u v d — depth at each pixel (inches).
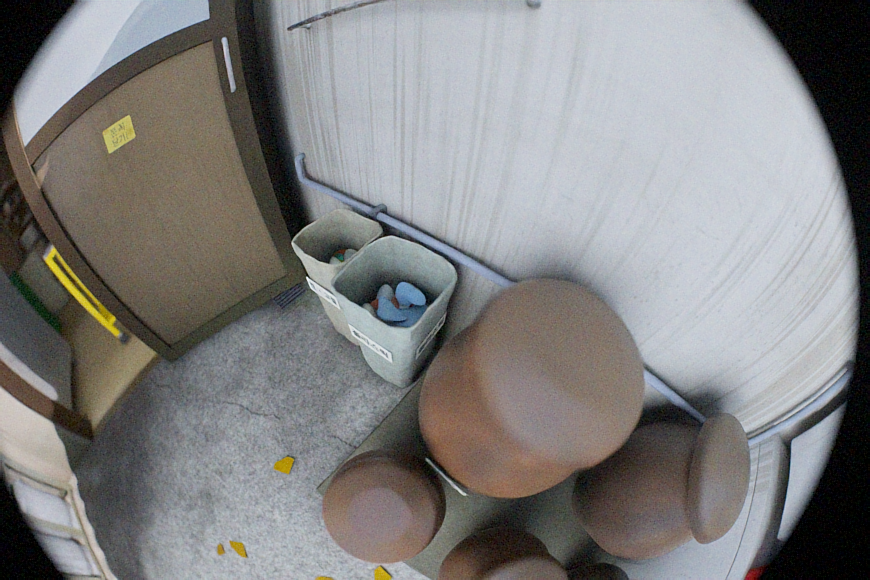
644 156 10.20
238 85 19.65
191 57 13.04
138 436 25.56
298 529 23.12
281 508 24.73
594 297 14.41
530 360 11.42
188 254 29.56
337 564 20.44
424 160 22.61
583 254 17.92
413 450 27.60
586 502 16.78
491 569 10.99
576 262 18.82
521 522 21.20
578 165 13.99
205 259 32.27
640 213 12.61
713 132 5.44
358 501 13.85
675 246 11.63
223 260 34.82
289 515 24.26
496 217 21.73
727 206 7.00
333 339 41.97
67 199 9.65
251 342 40.76
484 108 15.61
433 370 19.63
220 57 15.38
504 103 14.40
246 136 25.20
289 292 47.74
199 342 39.07
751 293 7.24
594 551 16.36
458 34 12.08
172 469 24.15
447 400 16.10
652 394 19.06
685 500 7.12
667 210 10.91
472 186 21.25
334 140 28.42
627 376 10.55
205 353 38.53
